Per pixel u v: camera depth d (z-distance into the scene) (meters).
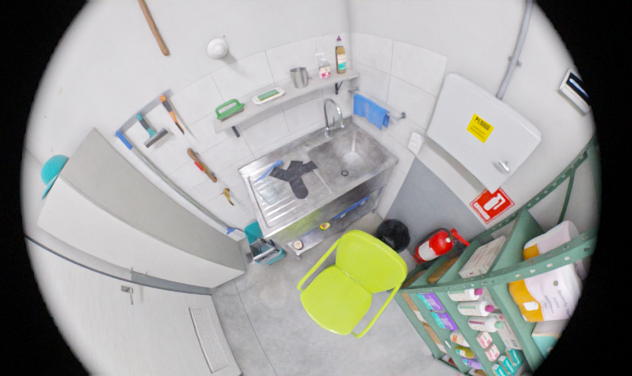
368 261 0.947
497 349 0.298
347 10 0.675
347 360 1.031
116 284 0.559
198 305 1.219
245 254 1.748
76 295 0.246
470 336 0.410
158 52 0.439
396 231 1.419
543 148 0.240
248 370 1.025
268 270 1.625
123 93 0.446
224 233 1.618
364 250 0.928
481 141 0.429
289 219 0.958
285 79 0.878
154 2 0.266
